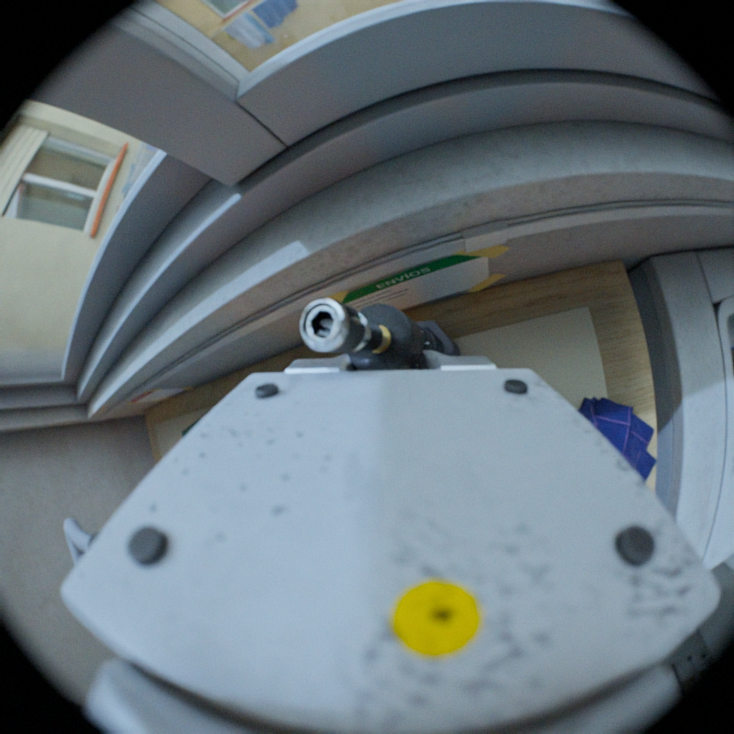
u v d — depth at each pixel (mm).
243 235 148
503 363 252
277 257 141
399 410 52
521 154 88
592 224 126
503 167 93
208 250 149
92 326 221
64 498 320
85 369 295
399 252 149
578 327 219
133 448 577
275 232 142
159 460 532
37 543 189
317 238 131
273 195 121
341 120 91
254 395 61
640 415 192
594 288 209
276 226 142
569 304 222
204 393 426
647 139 53
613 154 67
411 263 158
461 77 64
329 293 179
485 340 257
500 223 125
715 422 138
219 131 73
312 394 60
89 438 446
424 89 75
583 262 202
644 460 182
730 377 124
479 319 259
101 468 459
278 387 65
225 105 60
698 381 153
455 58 53
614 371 205
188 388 416
